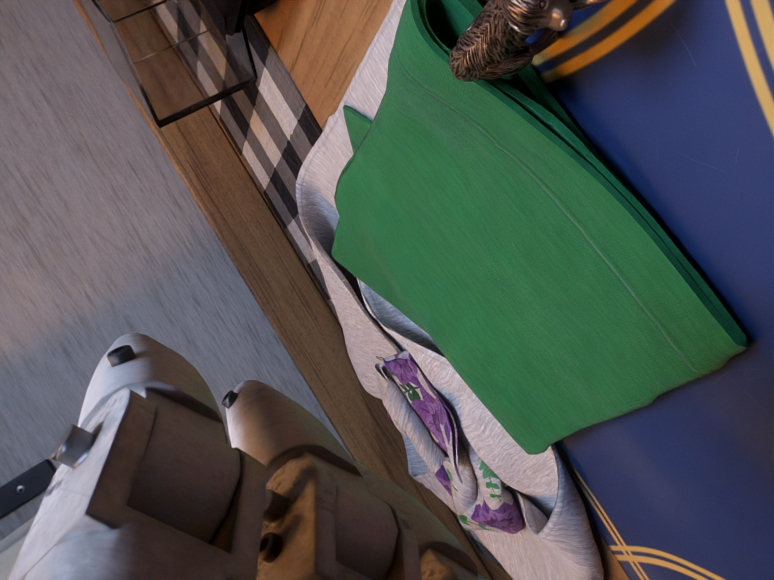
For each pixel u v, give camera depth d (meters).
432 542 0.079
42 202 0.616
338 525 0.062
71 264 0.619
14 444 0.593
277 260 0.646
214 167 0.634
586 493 0.341
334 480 0.064
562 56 0.183
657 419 0.241
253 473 0.056
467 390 0.356
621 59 0.166
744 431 0.203
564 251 0.211
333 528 0.060
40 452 0.599
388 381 0.456
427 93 0.205
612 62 0.169
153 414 0.052
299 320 0.648
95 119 0.636
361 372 0.539
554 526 0.328
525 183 0.207
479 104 0.190
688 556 0.280
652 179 0.179
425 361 0.368
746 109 0.143
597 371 0.237
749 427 0.200
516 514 0.411
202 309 0.654
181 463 0.051
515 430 0.296
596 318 0.220
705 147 0.158
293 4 0.327
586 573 0.355
